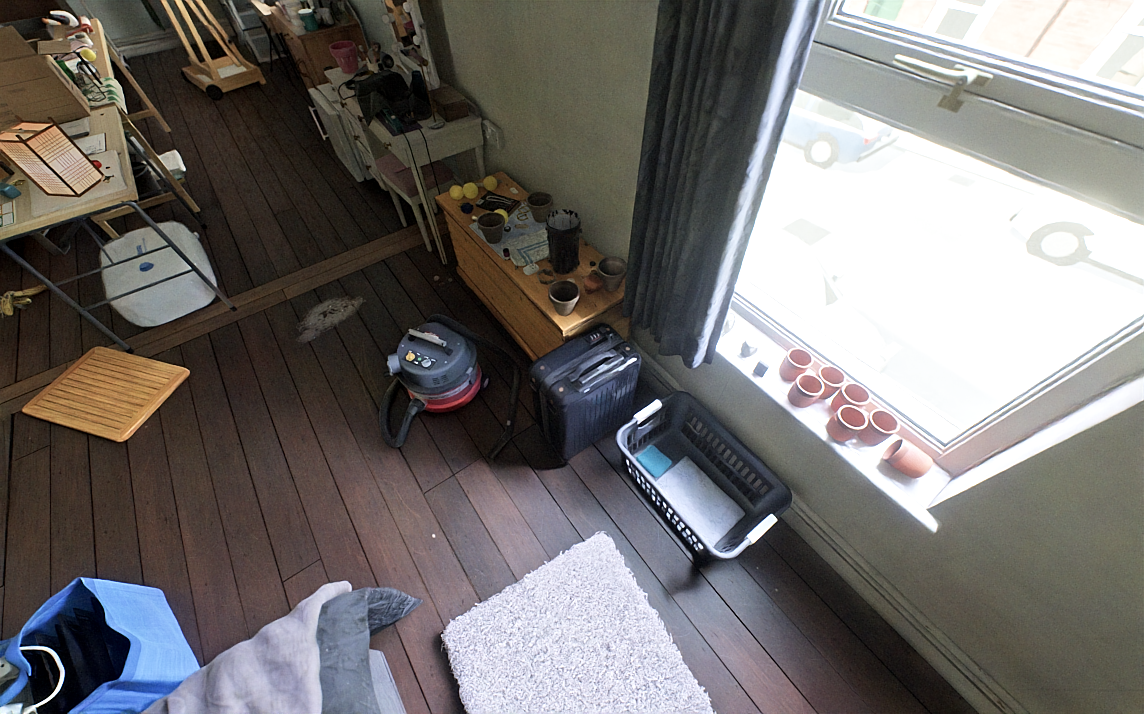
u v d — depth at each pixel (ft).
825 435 4.255
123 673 3.885
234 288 8.308
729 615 4.955
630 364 5.009
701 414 5.726
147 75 14.557
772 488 5.206
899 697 4.493
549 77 5.235
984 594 3.763
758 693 4.531
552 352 5.081
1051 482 2.922
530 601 4.935
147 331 7.688
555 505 5.736
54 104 6.733
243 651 3.014
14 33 6.085
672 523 5.512
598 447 6.226
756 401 4.996
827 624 4.888
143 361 7.166
